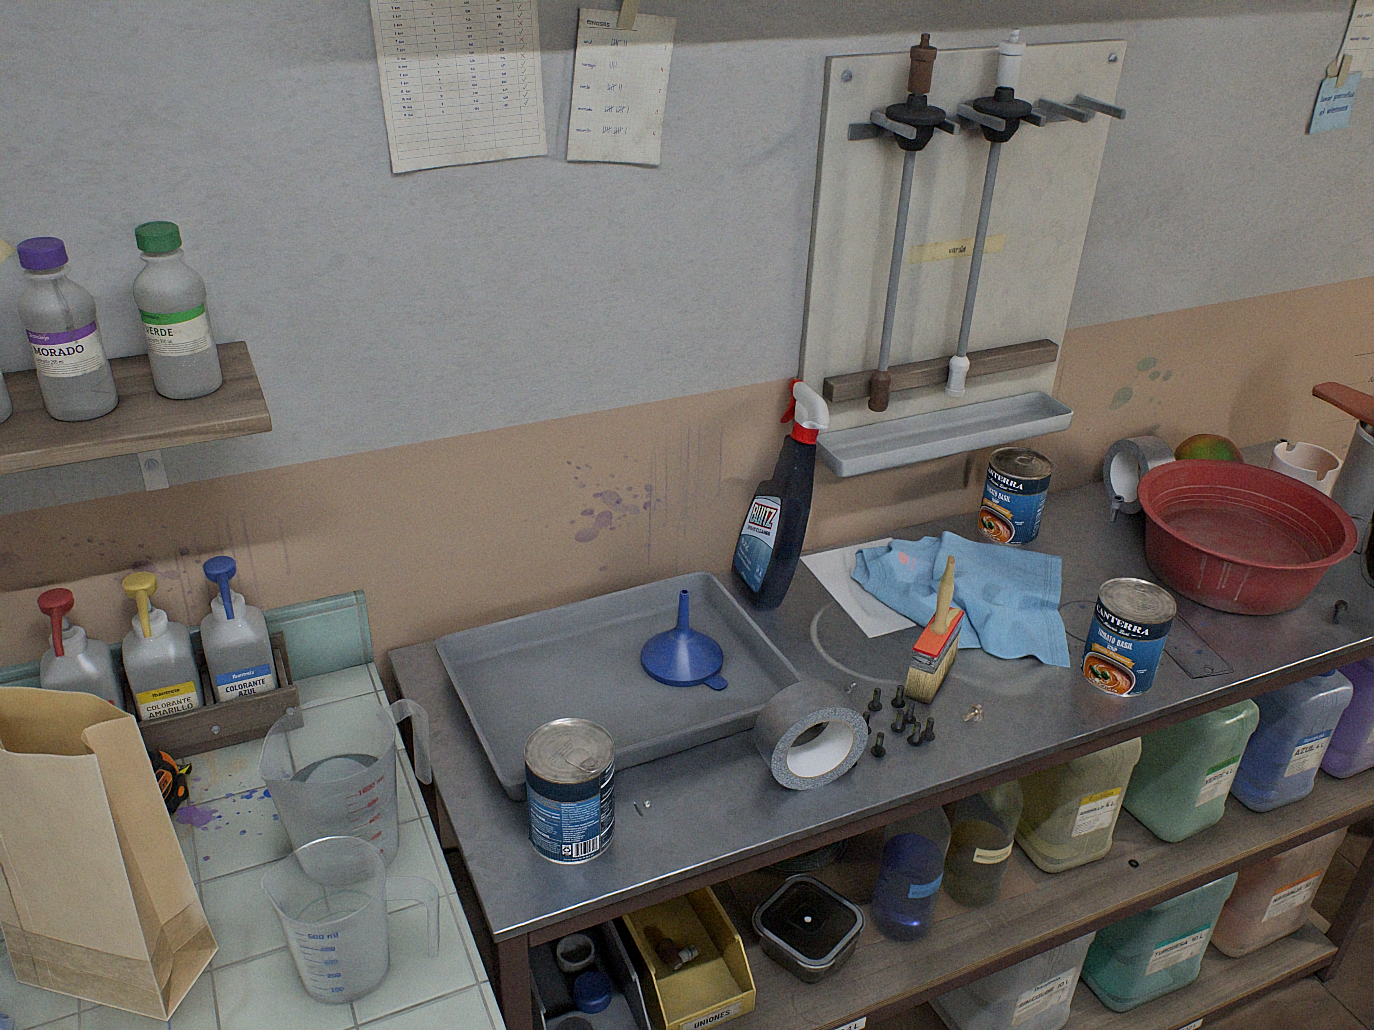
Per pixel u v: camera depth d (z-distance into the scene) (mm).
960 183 1451
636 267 1339
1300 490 1660
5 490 1167
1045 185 1509
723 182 1332
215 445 1235
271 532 1312
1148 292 1708
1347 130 1714
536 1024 1392
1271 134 1654
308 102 1107
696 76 1256
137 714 1285
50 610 1171
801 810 1242
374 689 1396
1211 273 1744
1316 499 1639
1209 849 1705
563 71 1194
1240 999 1984
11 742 980
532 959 1504
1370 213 1828
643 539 1541
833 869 1649
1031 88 1426
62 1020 1019
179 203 1104
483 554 1446
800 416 1459
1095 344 1715
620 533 1520
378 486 1339
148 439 1025
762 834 1212
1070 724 1370
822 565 1626
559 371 1364
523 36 1157
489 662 1425
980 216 1436
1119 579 1428
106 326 1131
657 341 1399
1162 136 1572
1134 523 1752
